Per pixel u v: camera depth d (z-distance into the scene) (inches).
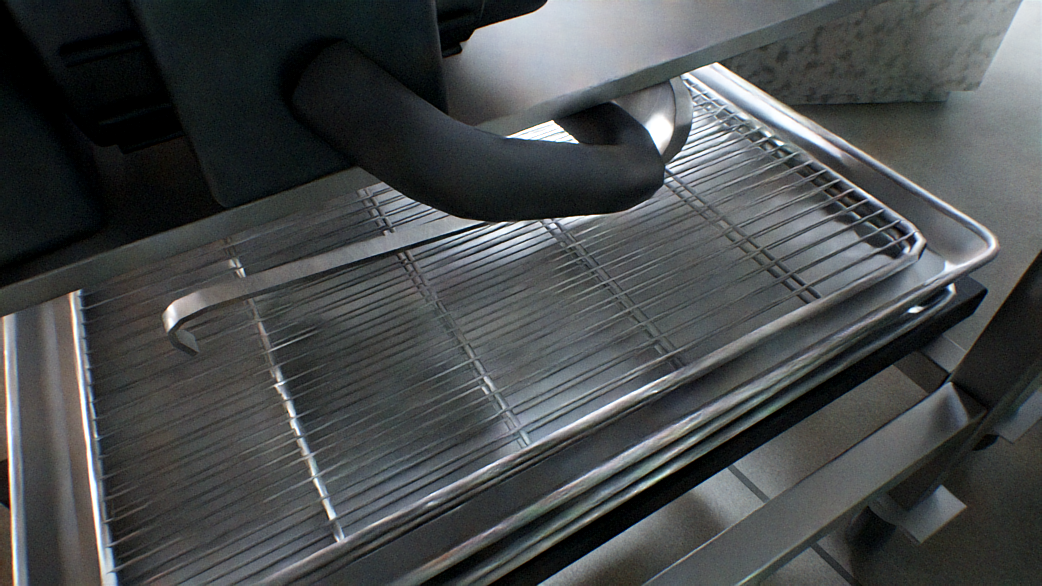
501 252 18.12
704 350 15.61
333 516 12.41
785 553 15.54
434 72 6.75
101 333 15.67
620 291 16.11
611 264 17.68
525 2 9.75
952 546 26.63
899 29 43.70
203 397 15.12
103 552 11.98
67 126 7.94
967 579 25.75
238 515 13.15
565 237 18.46
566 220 18.95
